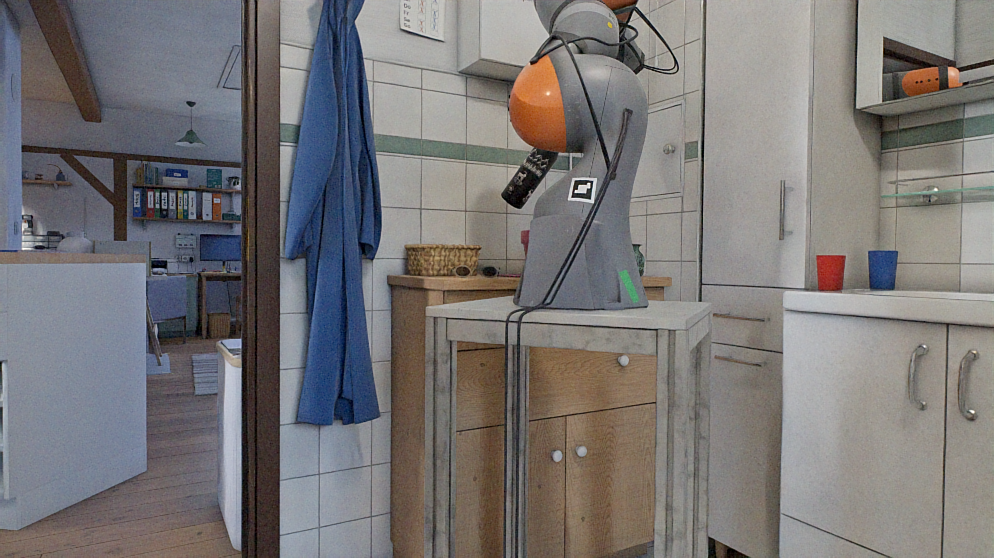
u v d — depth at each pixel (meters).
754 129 1.656
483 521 1.538
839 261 1.446
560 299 0.969
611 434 1.741
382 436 1.804
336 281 1.564
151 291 5.802
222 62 4.911
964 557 1.134
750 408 1.670
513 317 0.945
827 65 1.555
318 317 1.565
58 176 6.526
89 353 2.297
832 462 1.353
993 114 1.464
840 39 1.580
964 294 1.407
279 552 1.656
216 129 7.055
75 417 2.239
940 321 1.154
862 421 1.296
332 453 1.731
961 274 1.522
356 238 1.593
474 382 1.515
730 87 1.724
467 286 1.482
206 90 5.740
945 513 1.161
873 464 1.276
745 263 1.682
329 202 1.578
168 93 5.857
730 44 1.723
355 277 1.578
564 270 0.965
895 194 1.530
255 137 1.613
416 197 1.839
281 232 1.647
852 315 1.325
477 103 1.935
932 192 1.458
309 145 1.551
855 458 1.309
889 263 1.559
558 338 0.916
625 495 1.773
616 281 1.004
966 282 1.513
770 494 1.617
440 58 1.874
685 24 1.868
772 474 1.611
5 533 1.997
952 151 1.538
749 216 1.670
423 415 1.597
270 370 1.632
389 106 1.790
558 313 0.914
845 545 1.328
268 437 1.633
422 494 1.605
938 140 1.565
